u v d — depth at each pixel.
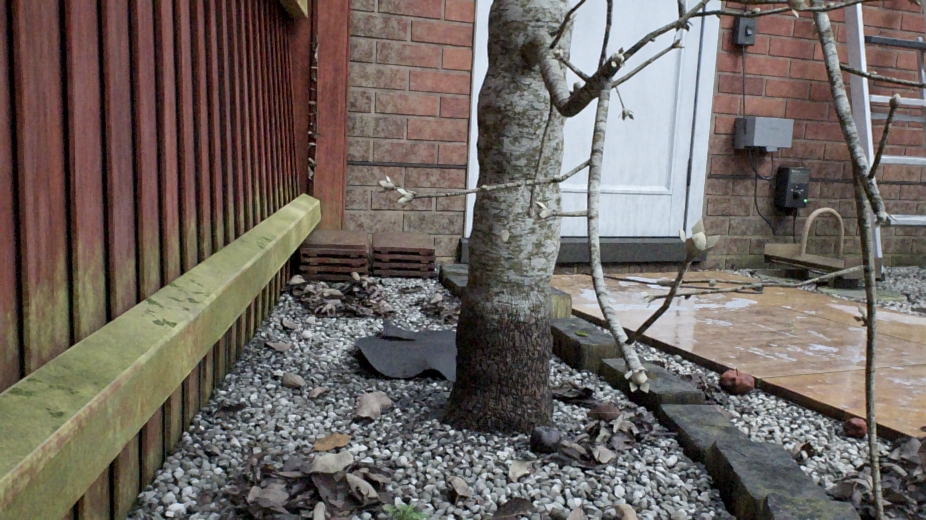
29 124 0.614
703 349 1.838
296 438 1.090
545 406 1.155
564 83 0.831
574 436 1.124
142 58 0.898
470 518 0.886
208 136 1.282
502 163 1.074
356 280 2.021
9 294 0.607
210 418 1.134
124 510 0.870
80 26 0.718
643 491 0.969
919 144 3.572
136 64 0.882
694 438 1.114
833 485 1.122
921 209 3.632
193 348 0.929
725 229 3.243
